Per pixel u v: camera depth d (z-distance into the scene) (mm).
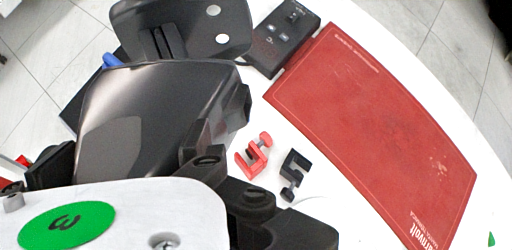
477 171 400
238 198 94
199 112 146
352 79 471
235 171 478
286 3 496
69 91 1546
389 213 421
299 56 492
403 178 426
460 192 400
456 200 399
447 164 413
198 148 115
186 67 150
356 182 440
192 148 111
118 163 144
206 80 148
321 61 487
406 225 412
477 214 388
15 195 76
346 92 469
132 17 176
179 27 185
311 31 484
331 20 504
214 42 197
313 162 461
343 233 433
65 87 1557
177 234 57
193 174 98
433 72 1236
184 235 56
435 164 418
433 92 443
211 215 65
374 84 463
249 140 484
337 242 73
